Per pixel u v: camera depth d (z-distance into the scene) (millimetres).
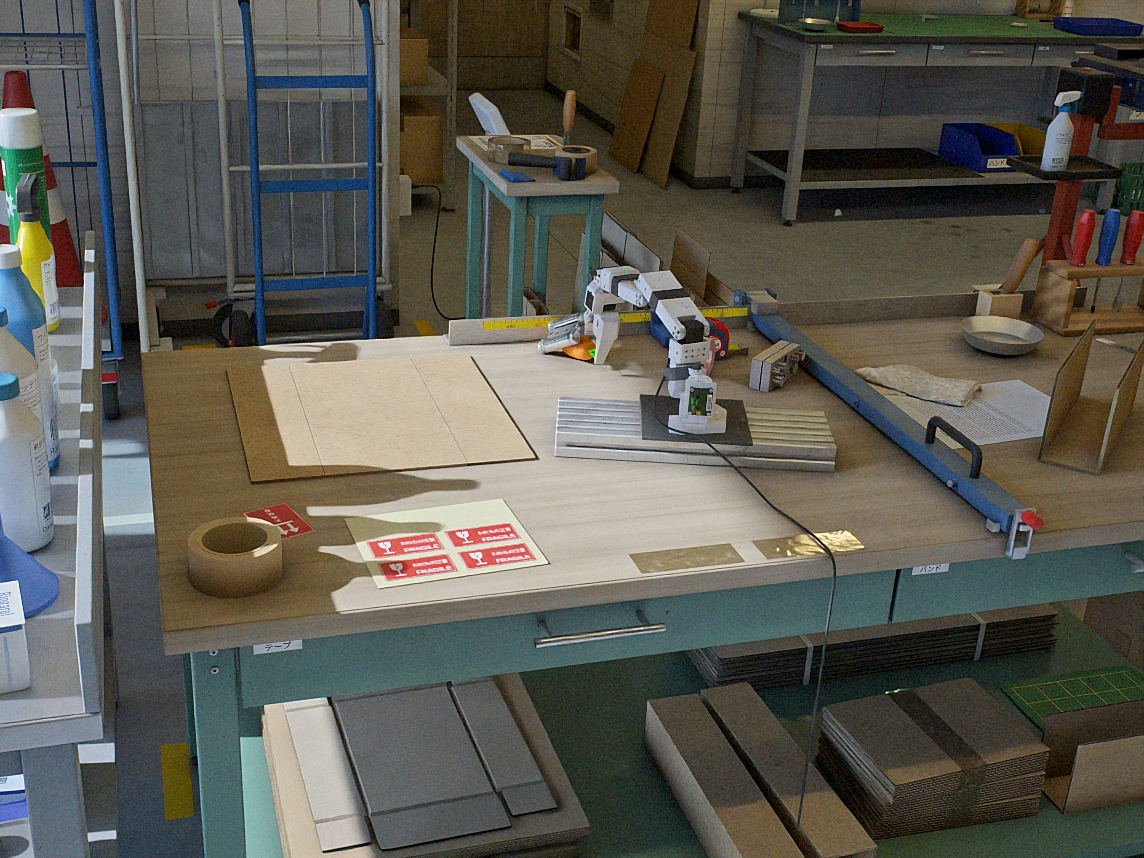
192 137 4265
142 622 3010
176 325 4573
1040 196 7050
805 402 2251
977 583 1915
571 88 8525
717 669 2554
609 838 2186
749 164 6842
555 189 3502
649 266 3784
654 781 2321
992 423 2209
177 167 4286
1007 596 1941
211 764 1661
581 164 3528
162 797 2490
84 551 1394
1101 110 4621
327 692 1669
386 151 4395
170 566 1669
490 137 3932
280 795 2145
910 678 2645
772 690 2584
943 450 2018
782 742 2290
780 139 6838
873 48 6034
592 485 1931
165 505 1811
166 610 1579
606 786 2303
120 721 2687
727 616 1806
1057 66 7025
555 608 1683
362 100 4358
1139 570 1937
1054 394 2040
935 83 6970
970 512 1916
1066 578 1962
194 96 4303
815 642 2589
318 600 1616
